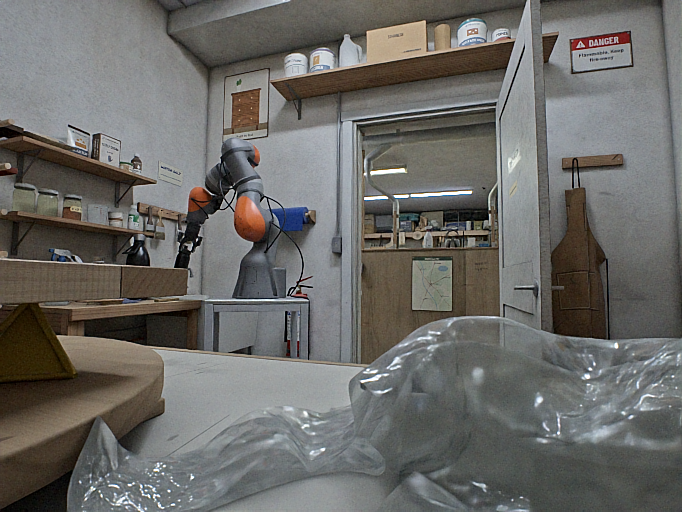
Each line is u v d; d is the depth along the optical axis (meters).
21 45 1.548
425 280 3.899
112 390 0.191
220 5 2.256
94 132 1.893
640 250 1.879
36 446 0.127
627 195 1.911
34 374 0.205
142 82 2.193
